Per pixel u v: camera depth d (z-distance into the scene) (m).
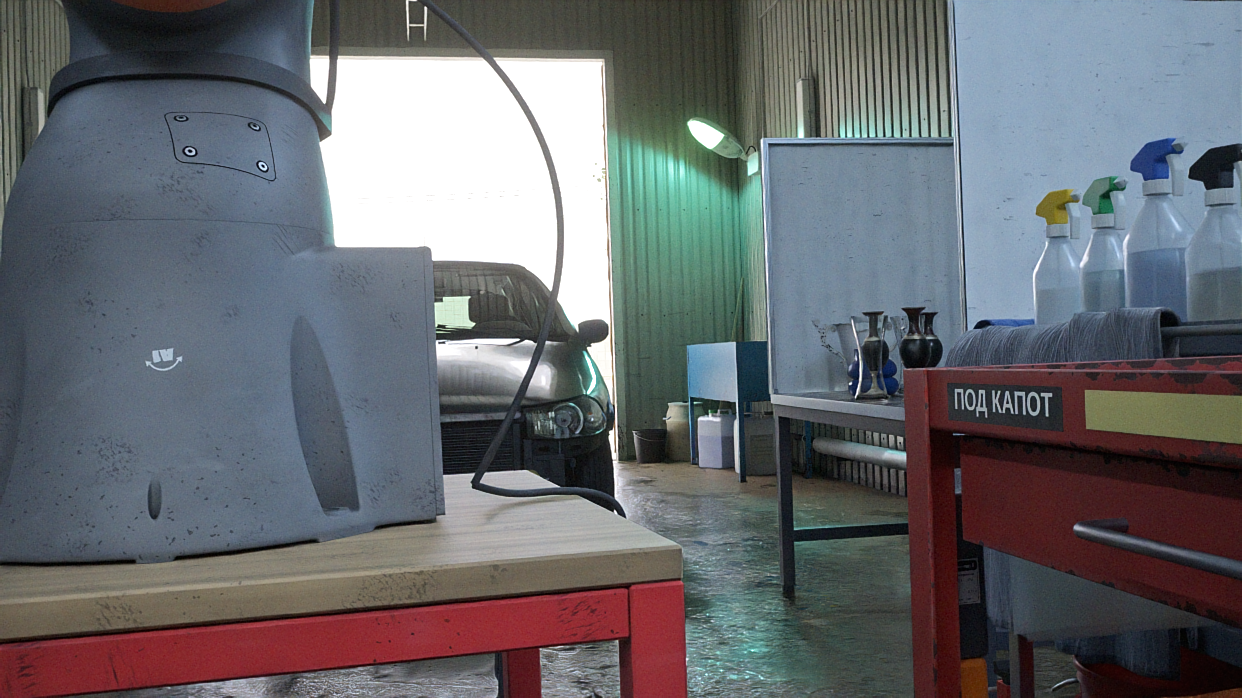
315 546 0.509
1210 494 0.611
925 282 4.109
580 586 0.467
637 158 9.213
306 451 0.550
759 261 8.863
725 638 3.336
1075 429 0.703
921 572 0.921
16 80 6.753
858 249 4.070
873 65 6.563
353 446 0.556
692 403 8.652
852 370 3.468
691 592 4.006
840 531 3.982
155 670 0.422
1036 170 2.453
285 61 0.623
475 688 2.914
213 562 0.475
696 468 8.318
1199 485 0.619
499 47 9.014
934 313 3.608
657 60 9.255
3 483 0.516
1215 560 0.553
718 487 7.090
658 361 9.229
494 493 0.644
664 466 8.586
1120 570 0.694
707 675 2.954
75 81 0.580
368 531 0.548
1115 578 0.699
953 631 0.946
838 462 7.340
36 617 0.410
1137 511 0.675
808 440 7.401
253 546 0.497
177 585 0.426
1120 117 2.477
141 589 0.421
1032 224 2.445
